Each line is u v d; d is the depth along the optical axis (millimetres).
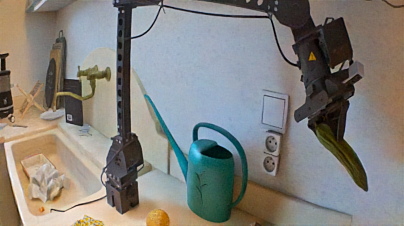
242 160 654
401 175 468
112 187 690
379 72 490
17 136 1071
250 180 766
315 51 418
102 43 1209
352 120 553
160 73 950
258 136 731
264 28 675
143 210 728
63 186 1018
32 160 1101
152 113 984
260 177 743
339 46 391
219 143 821
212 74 804
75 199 953
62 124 1300
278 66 666
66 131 1208
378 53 485
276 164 674
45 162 1133
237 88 755
